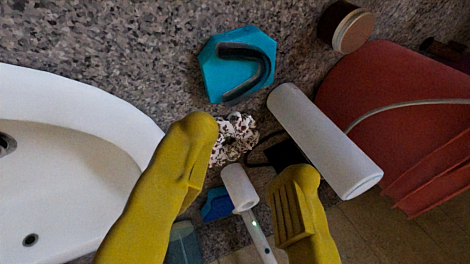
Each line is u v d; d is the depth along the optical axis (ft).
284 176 0.386
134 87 0.685
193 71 0.731
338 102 0.974
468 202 1.928
